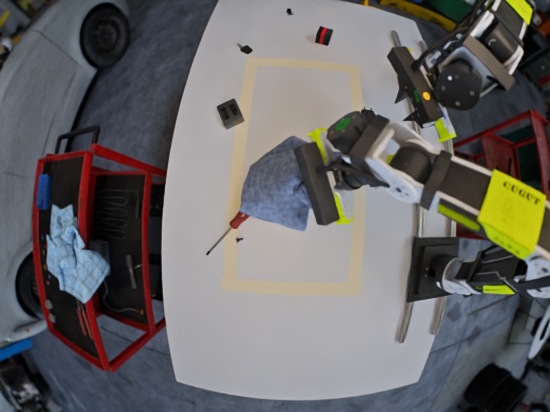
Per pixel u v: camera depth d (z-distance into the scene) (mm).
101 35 951
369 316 468
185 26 1340
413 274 451
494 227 124
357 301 472
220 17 546
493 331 1101
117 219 723
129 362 1098
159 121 1257
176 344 459
